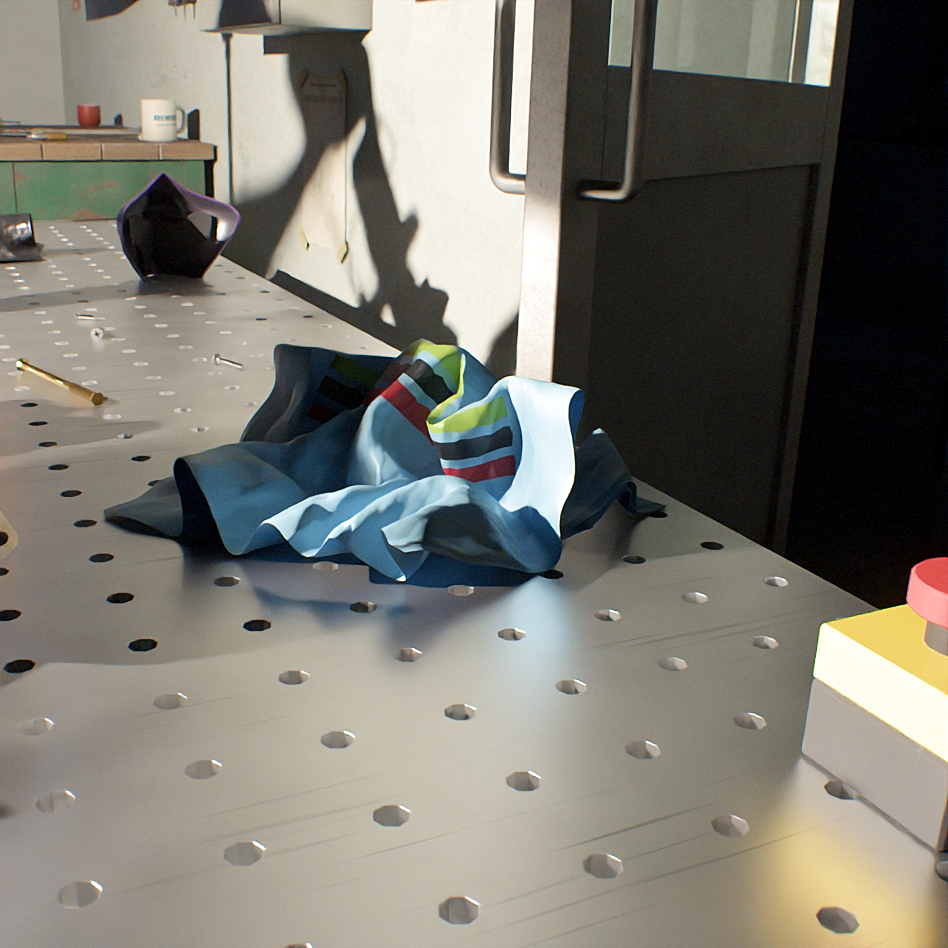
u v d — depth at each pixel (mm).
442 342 1696
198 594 538
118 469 704
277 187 2261
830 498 3031
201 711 438
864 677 390
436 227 1667
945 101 6069
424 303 1734
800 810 390
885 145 5778
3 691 446
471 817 381
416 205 1717
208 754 410
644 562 601
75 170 2467
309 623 513
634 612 536
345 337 1100
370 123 1829
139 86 3194
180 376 927
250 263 2474
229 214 1367
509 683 468
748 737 434
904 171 5694
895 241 5803
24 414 810
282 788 392
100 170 2491
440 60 1593
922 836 373
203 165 2589
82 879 343
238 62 2386
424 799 389
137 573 558
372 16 1772
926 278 5660
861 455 3408
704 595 557
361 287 1943
